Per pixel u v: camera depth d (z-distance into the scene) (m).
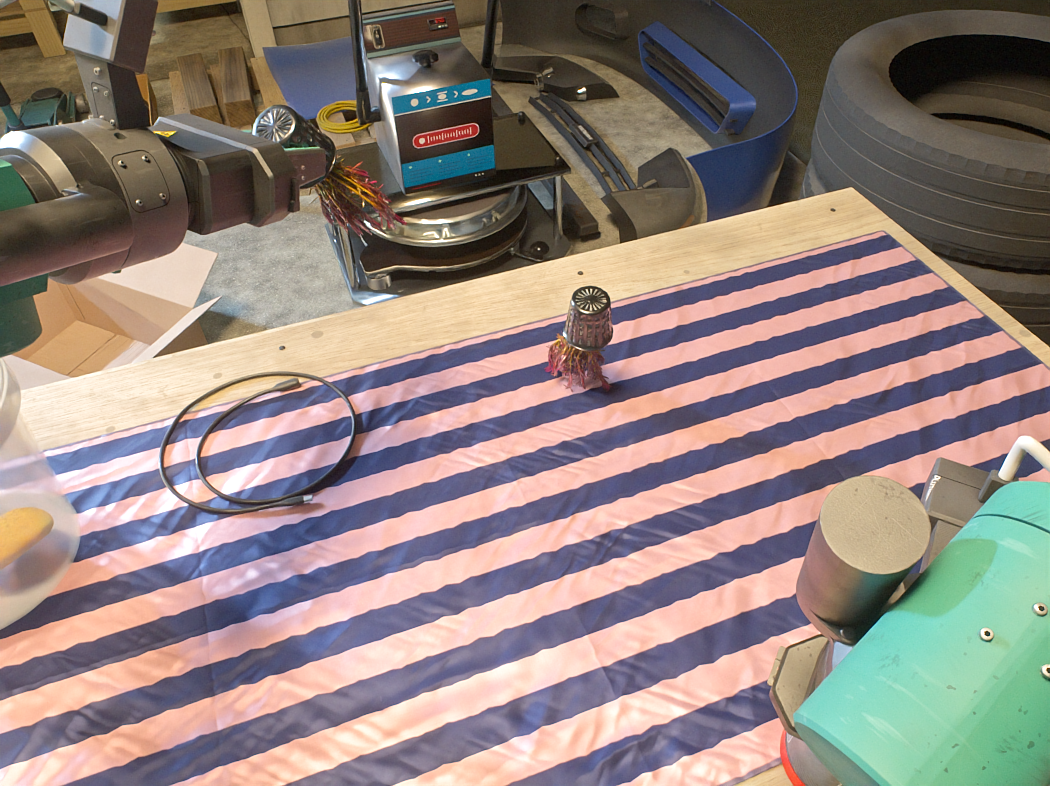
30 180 0.433
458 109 1.885
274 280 2.339
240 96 2.695
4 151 0.447
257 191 0.542
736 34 2.595
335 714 0.636
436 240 1.996
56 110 2.764
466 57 1.939
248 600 0.709
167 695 0.651
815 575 0.301
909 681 0.247
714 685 0.645
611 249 1.060
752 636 0.674
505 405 0.866
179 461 0.822
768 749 0.610
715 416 0.848
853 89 1.377
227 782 0.602
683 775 0.598
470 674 0.657
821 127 1.483
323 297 2.278
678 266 1.031
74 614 0.703
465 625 0.687
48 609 0.707
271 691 0.651
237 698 0.647
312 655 0.672
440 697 0.644
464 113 1.898
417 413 0.861
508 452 0.820
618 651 0.668
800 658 0.444
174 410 0.874
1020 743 0.234
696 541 0.740
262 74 3.015
